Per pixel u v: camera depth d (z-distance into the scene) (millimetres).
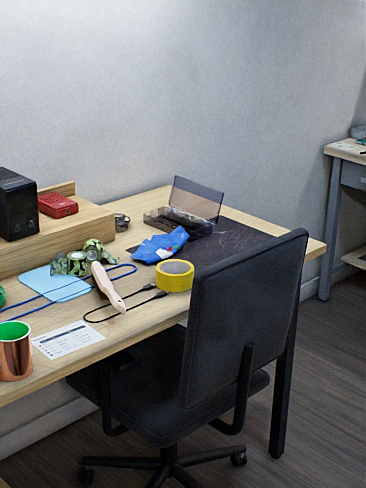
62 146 2334
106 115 2419
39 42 2159
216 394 2159
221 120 2818
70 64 2258
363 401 2906
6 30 2073
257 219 2429
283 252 1915
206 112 2746
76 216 2186
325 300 3627
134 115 2504
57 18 2176
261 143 3033
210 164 2853
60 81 2252
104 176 2495
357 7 3203
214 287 1761
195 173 2809
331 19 3101
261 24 2806
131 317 1842
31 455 2581
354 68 3333
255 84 2891
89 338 1748
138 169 2595
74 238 2139
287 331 2114
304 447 2652
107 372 1990
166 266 2023
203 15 2582
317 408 2859
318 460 2592
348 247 3803
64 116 2303
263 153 3063
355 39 3267
